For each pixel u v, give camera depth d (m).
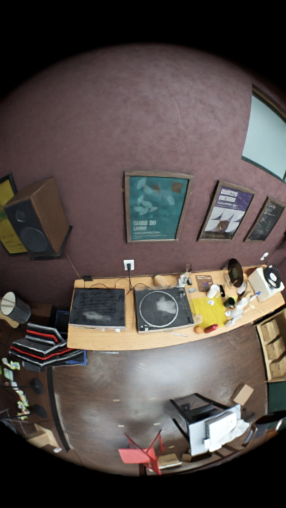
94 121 0.338
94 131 0.377
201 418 0.545
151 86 0.224
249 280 1.269
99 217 0.739
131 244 0.938
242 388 0.956
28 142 0.297
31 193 0.357
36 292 1.357
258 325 1.600
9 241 0.697
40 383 0.826
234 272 1.168
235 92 0.167
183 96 0.263
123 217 0.763
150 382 1.240
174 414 0.896
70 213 0.681
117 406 0.964
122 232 0.848
